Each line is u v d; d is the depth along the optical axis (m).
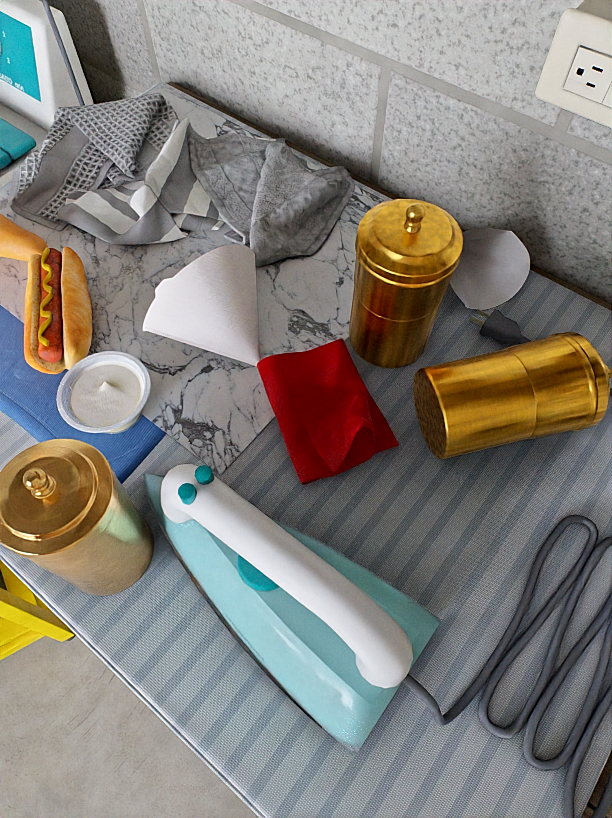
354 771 0.431
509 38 0.539
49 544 0.378
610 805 0.429
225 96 0.837
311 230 0.699
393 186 0.754
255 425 0.573
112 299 0.654
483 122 0.613
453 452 0.510
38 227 0.711
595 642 0.474
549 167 0.601
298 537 0.448
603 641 0.472
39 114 0.900
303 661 0.403
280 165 0.727
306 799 0.423
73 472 0.393
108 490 0.397
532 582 0.491
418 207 0.472
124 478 0.548
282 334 0.628
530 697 0.450
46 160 0.729
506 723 0.446
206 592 0.477
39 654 1.283
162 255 0.686
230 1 0.715
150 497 0.509
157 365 0.609
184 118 0.814
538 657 0.469
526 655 0.469
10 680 1.258
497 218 0.686
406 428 0.572
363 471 0.550
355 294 0.555
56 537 0.379
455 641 0.475
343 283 0.663
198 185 0.730
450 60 0.589
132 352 0.618
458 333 0.628
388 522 0.525
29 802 1.150
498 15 0.531
